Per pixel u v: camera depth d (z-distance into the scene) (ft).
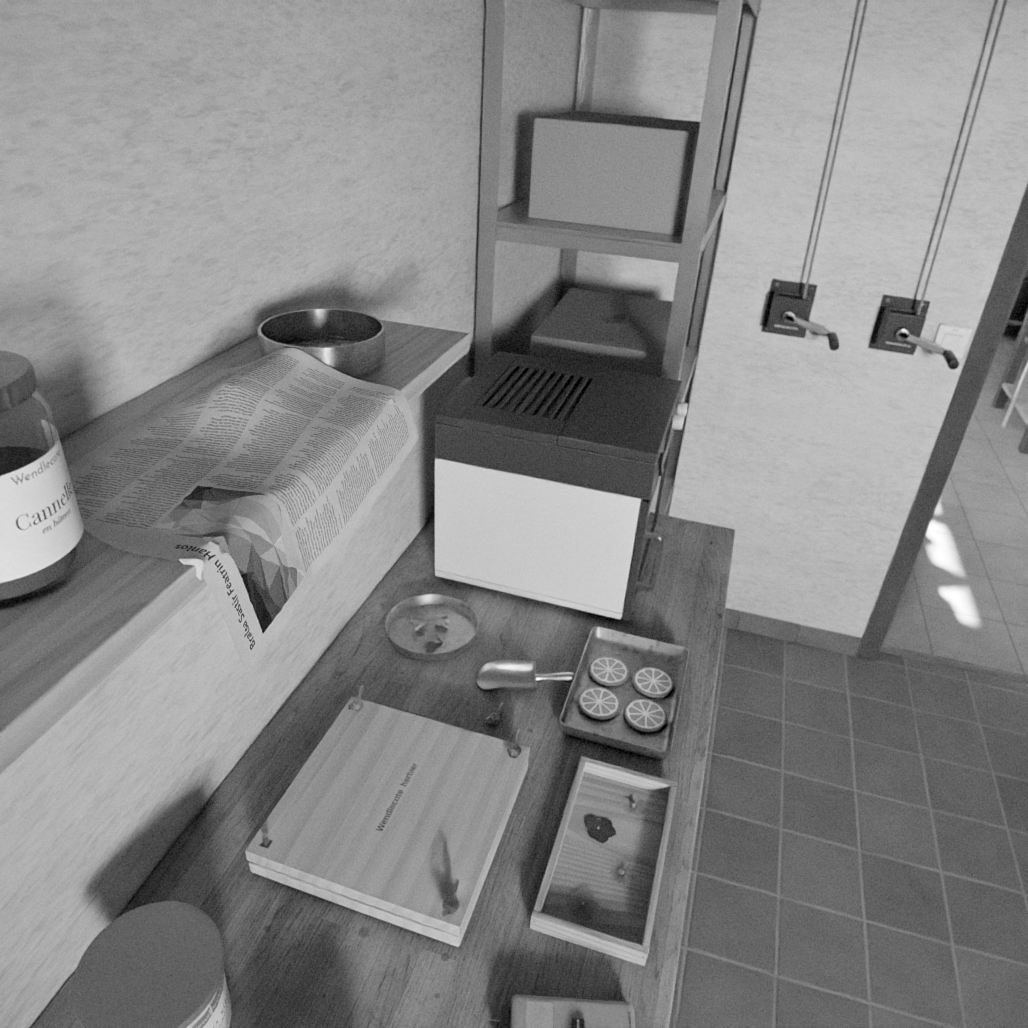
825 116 6.065
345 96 3.077
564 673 3.802
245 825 3.061
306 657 3.793
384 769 3.152
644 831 3.118
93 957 2.225
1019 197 5.908
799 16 5.789
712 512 8.115
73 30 1.826
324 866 2.760
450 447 4.040
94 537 1.664
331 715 3.594
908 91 5.804
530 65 5.201
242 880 2.856
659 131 4.396
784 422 7.403
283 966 2.591
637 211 4.653
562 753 3.472
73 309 2.021
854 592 8.050
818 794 6.777
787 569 8.166
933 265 6.197
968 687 8.055
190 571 1.587
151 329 2.318
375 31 3.186
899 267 6.432
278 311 2.953
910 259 6.376
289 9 2.611
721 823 6.476
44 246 1.891
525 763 3.264
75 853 2.443
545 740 3.533
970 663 8.394
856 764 7.091
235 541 1.703
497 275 5.464
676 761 3.462
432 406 4.762
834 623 8.306
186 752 2.951
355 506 2.192
